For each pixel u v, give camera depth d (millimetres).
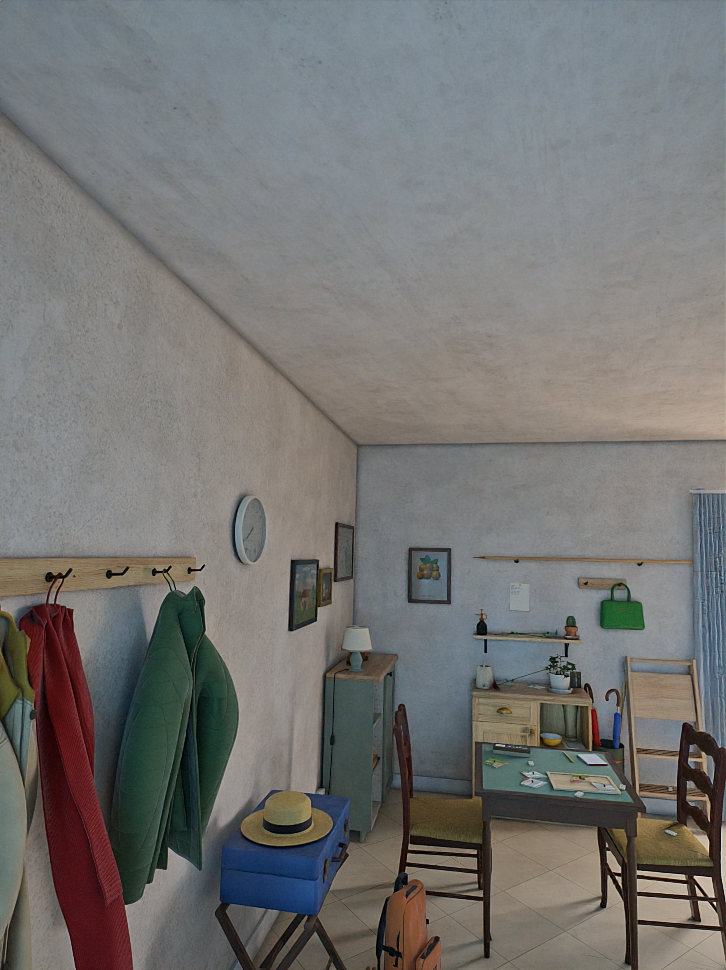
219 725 1809
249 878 2093
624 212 1544
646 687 4208
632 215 1557
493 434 4383
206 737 1814
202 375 2143
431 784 4482
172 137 1301
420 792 4462
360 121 1240
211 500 2215
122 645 1658
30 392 1316
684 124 1228
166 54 1083
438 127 1252
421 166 1379
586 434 4310
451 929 2834
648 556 4398
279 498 2980
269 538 2836
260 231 1675
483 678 4124
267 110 1215
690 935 2829
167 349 1900
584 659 4396
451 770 4480
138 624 1736
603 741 4256
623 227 1614
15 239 1274
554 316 2218
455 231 1652
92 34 1044
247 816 2561
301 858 2068
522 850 3613
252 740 2619
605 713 4325
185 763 1740
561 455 4607
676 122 1223
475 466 4724
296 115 1227
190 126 1266
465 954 2658
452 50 1061
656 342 2460
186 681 1618
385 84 1141
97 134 1297
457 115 1217
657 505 4429
